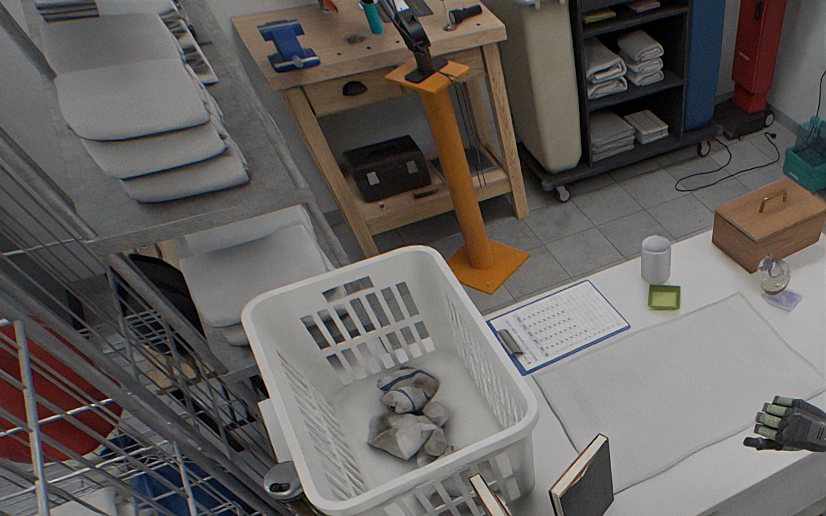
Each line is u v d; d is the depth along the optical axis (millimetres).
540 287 2869
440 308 1265
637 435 1254
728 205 1522
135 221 1101
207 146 1095
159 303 1199
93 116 1006
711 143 3586
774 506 1760
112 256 1102
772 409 902
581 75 2740
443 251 3003
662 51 2909
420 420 1216
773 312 1469
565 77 2712
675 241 3075
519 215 3124
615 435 1254
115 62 1116
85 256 2676
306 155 2809
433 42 2304
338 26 2339
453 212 3178
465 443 1235
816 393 1324
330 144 2827
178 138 1079
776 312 1469
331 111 2341
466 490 1014
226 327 1388
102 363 1097
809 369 1362
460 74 2195
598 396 1310
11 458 1288
